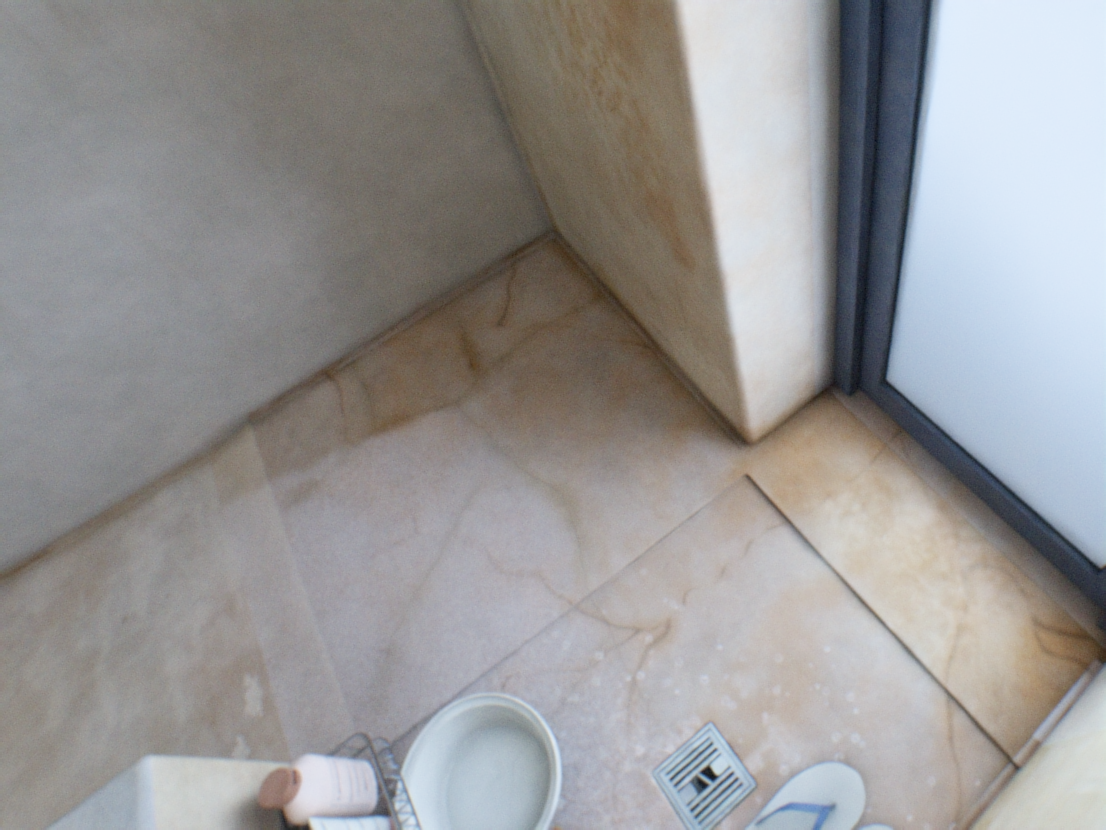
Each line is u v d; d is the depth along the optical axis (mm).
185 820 702
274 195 1267
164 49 1016
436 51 1332
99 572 1300
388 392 1522
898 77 843
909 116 866
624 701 1095
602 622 1184
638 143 951
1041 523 1143
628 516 1304
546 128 1321
